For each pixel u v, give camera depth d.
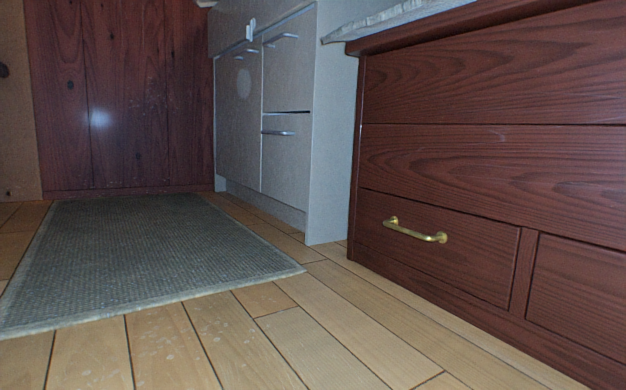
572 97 0.350
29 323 0.420
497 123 0.418
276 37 0.764
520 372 0.379
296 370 0.366
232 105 1.134
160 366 0.363
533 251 0.391
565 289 0.365
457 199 0.470
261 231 0.859
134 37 1.143
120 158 1.183
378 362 0.384
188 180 1.323
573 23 0.345
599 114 0.332
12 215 0.902
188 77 1.258
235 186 1.280
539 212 0.383
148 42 1.168
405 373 0.369
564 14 0.352
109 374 0.348
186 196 1.222
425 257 0.522
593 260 0.342
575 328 0.359
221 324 0.445
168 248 0.697
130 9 1.124
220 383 0.344
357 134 0.642
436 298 0.515
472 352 0.410
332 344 0.414
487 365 0.388
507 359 0.400
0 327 0.408
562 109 0.358
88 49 1.081
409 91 0.530
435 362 0.389
